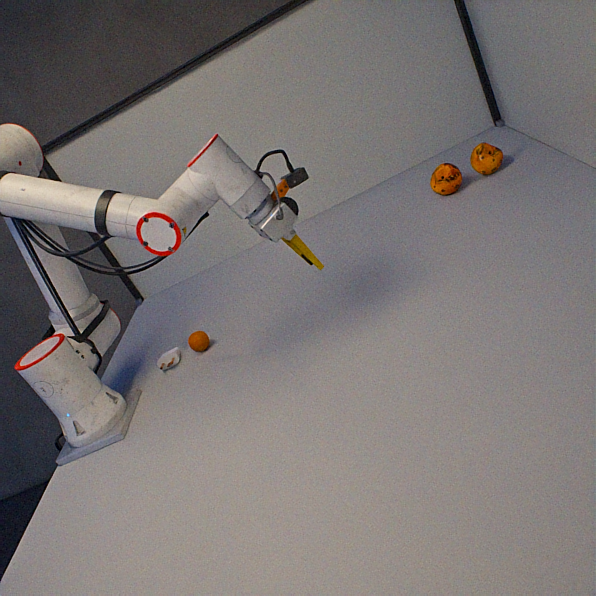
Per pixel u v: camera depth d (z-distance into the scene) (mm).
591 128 1126
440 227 1309
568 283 918
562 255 989
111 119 1686
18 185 972
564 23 1044
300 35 1588
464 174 1502
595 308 839
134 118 1685
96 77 1949
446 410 810
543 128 1380
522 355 830
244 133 1705
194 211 1009
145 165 1747
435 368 898
